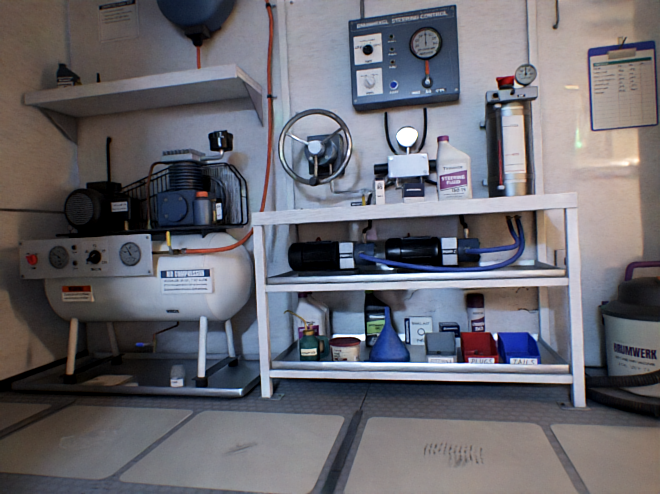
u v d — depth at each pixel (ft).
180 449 4.093
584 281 5.870
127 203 5.875
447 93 5.780
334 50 6.423
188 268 5.539
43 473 3.779
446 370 4.877
